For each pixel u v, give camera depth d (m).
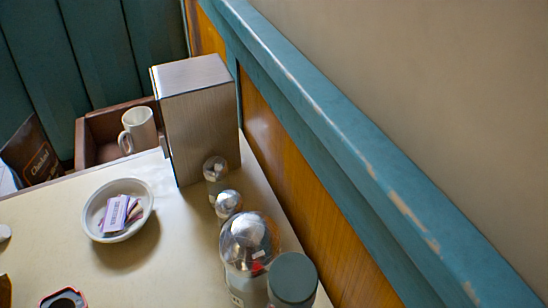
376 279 0.306
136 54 0.923
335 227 0.366
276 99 0.427
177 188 0.548
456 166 0.199
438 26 0.187
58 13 0.768
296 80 0.317
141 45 0.910
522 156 0.154
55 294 0.310
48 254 0.444
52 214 0.498
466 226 0.191
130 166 0.585
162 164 0.590
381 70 0.247
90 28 0.813
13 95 0.804
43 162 0.711
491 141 0.171
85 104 0.928
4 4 0.680
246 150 0.622
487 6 0.154
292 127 0.396
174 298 0.408
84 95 0.914
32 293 0.397
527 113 0.147
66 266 0.432
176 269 0.439
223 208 0.414
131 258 0.448
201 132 0.500
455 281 0.170
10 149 0.628
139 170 0.577
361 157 0.237
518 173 0.159
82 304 0.311
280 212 0.514
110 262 0.442
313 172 0.389
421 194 0.210
